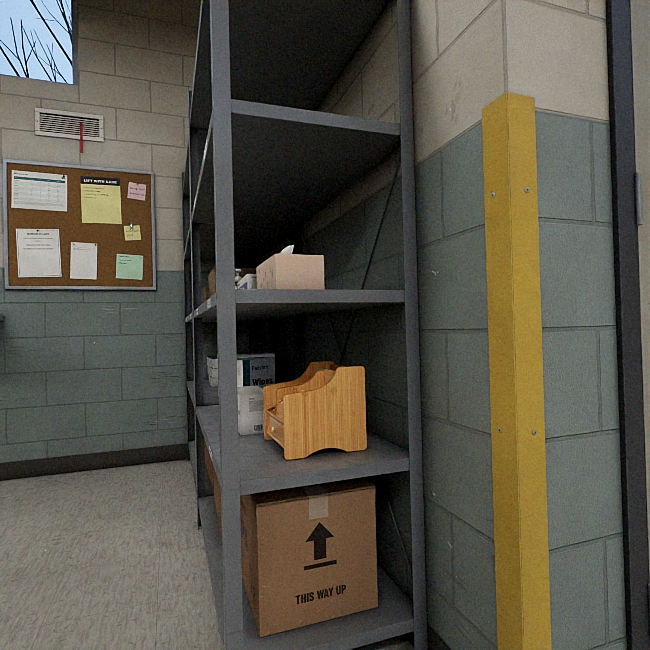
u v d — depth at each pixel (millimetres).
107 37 2718
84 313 2648
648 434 870
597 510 836
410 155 1066
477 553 882
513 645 787
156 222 2792
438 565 1013
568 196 827
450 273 947
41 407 2565
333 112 1583
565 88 829
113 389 2692
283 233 2116
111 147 2714
